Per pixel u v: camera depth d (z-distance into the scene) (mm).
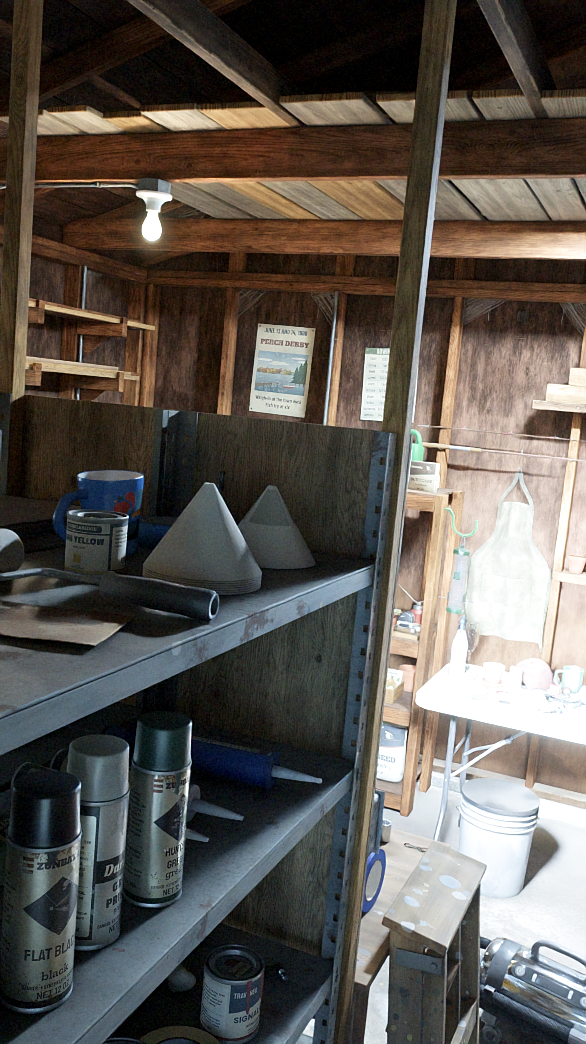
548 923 3371
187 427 1532
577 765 4340
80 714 729
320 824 1553
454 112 2334
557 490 4264
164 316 5025
